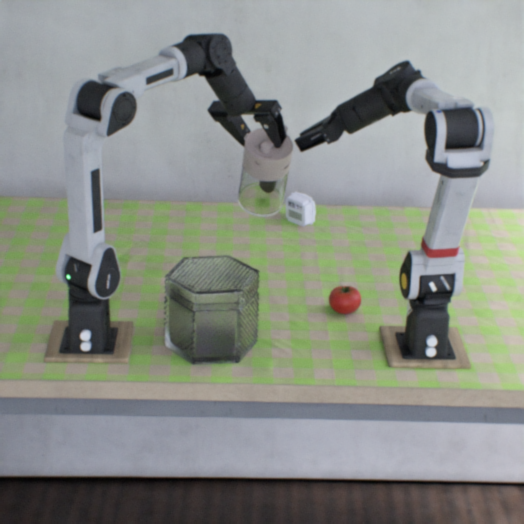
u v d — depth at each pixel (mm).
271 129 2235
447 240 2022
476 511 3108
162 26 2693
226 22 2693
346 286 2263
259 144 2275
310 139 2254
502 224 2687
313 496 3139
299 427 3123
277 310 2282
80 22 2686
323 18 2695
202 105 2768
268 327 2220
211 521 3033
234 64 2174
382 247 2556
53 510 3055
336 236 2600
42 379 2031
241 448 3145
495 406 2061
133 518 3035
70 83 2740
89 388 2036
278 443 3141
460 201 1963
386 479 3217
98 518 3031
